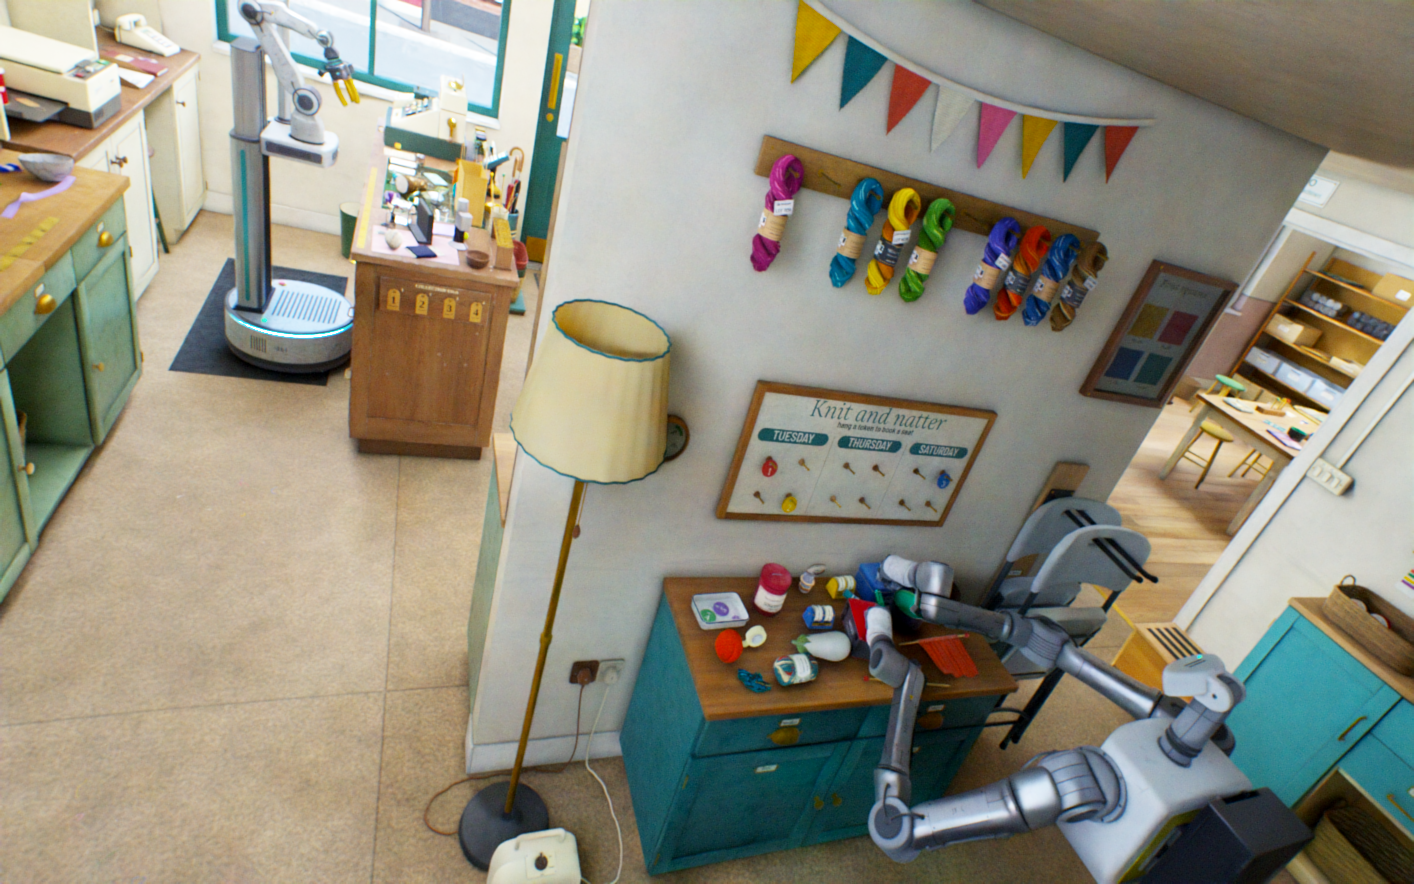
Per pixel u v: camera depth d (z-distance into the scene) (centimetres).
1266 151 215.5
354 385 323.6
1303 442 585.9
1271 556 365.1
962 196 186.3
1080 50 178.6
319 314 379.4
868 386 210.4
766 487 214.6
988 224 193.4
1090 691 372.0
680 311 177.9
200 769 214.2
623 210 160.6
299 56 474.6
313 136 339.8
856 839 261.3
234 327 358.8
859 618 220.2
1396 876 311.1
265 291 367.6
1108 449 263.6
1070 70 180.4
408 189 359.4
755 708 189.6
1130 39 129.8
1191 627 396.8
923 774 244.8
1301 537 354.6
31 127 297.1
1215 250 229.5
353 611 271.8
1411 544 320.1
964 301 198.4
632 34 143.7
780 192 159.8
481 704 223.2
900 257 191.5
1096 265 203.9
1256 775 324.0
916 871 258.9
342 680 248.6
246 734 225.4
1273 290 898.1
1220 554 555.0
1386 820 321.9
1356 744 296.0
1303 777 308.5
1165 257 223.9
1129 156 199.8
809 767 218.3
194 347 367.5
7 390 218.3
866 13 156.8
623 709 247.1
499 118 523.4
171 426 319.9
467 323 326.9
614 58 144.7
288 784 217.6
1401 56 75.4
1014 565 277.5
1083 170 197.0
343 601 274.0
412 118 409.7
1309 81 108.6
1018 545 251.5
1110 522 264.3
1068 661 188.9
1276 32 82.5
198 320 387.2
